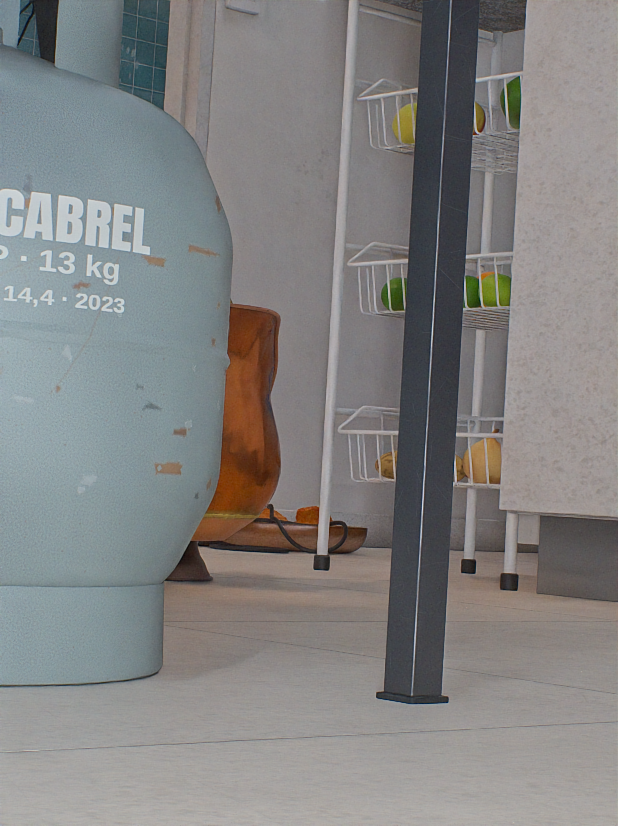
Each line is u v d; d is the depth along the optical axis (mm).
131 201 1097
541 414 2445
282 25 3968
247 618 1745
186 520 1169
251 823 694
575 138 2435
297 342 4000
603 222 2391
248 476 2271
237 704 1064
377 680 1245
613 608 2273
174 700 1066
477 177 4332
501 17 2992
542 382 2447
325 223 4046
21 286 1056
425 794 785
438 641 1132
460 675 1313
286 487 3983
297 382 4000
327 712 1051
